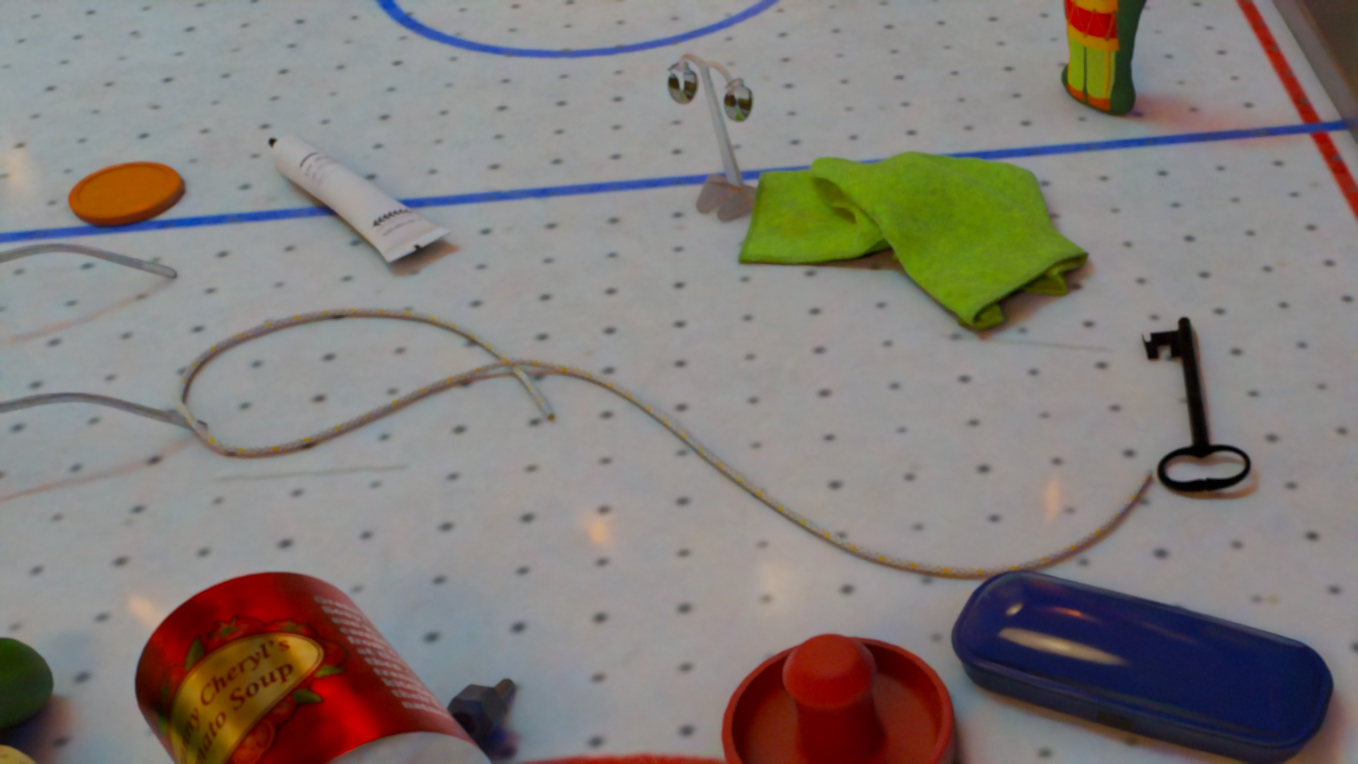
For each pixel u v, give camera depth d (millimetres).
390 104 942
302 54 984
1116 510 693
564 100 946
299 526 690
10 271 822
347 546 682
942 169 829
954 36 1004
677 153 905
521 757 603
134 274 821
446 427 737
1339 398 754
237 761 500
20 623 650
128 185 869
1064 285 807
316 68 972
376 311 793
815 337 786
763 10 1028
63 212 860
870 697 575
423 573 671
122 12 1022
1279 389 759
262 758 495
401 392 755
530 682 629
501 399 751
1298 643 618
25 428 735
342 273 822
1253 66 979
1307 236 849
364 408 746
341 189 837
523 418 742
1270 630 650
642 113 936
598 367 768
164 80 961
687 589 665
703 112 937
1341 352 779
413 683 539
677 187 880
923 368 769
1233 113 939
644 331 789
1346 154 907
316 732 496
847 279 820
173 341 781
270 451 721
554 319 795
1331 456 725
